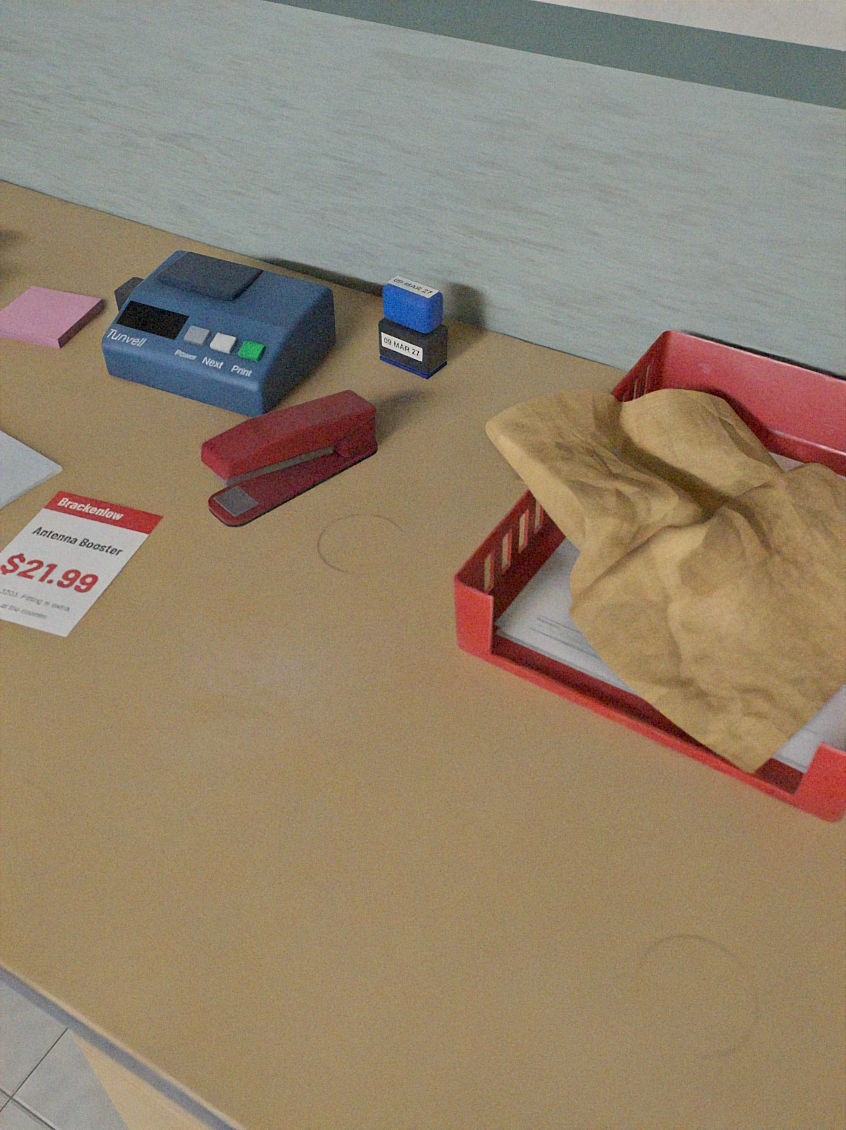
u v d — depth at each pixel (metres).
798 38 0.672
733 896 0.530
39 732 0.603
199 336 0.830
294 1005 0.488
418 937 0.512
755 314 0.803
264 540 0.726
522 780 0.580
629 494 0.658
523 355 0.905
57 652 0.648
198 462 0.791
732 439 0.758
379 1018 0.484
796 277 0.769
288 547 0.721
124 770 0.584
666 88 0.733
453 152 0.851
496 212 0.865
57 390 0.860
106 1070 0.650
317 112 0.896
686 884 0.534
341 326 0.939
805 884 0.535
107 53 0.977
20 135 1.109
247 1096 0.459
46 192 1.144
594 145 0.786
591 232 0.832
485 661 0.642
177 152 1.008
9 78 1.065
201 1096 0.459
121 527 0.734
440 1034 0.478
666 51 0.718
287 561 0.710
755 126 0.718
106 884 0.533
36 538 0.724
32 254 1.034
